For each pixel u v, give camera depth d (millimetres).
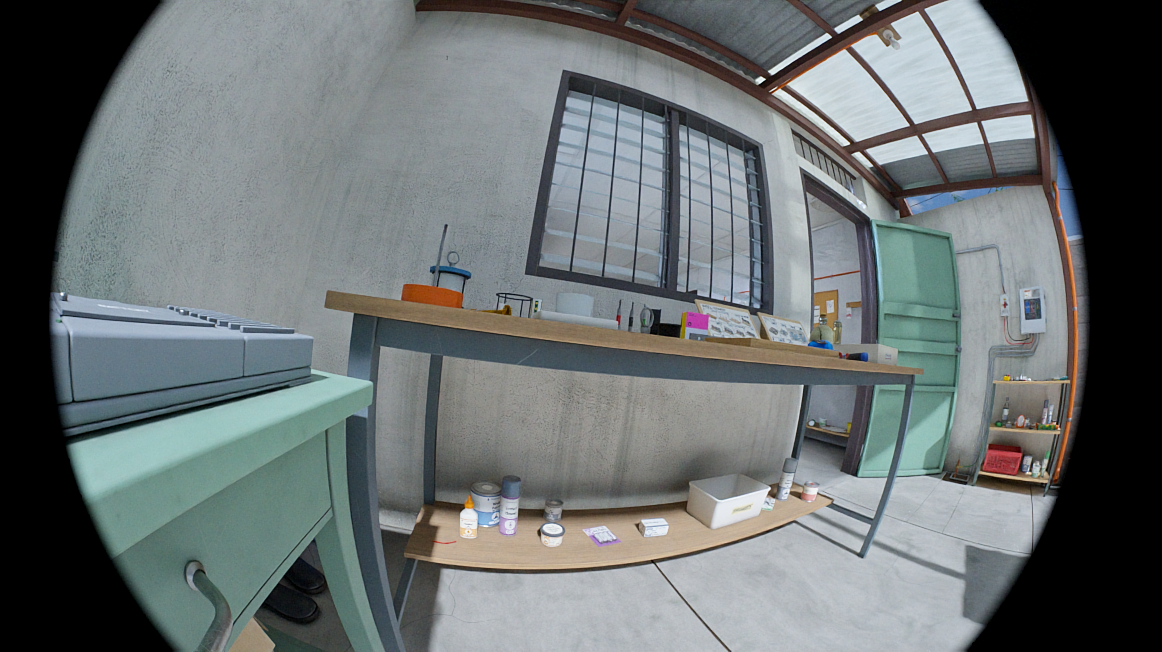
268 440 124
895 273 1593
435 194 1056
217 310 475
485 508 844
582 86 1272
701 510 969
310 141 731
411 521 962
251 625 110
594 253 5980
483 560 667
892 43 517
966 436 976
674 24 1223
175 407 70
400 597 455
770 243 1395
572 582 826
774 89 1429
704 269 5621
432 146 1058
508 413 1076
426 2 1009
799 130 1628
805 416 1287
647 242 4956
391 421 980
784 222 1437
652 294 1221
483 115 1108
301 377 222
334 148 896
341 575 227
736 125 1414
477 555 684
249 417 119
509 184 1119
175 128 177
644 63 1308
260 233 617
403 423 990
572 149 2671
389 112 1018
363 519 349
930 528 589
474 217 1085
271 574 105
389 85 1017
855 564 648
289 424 149
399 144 1027
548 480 1092
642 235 4679
